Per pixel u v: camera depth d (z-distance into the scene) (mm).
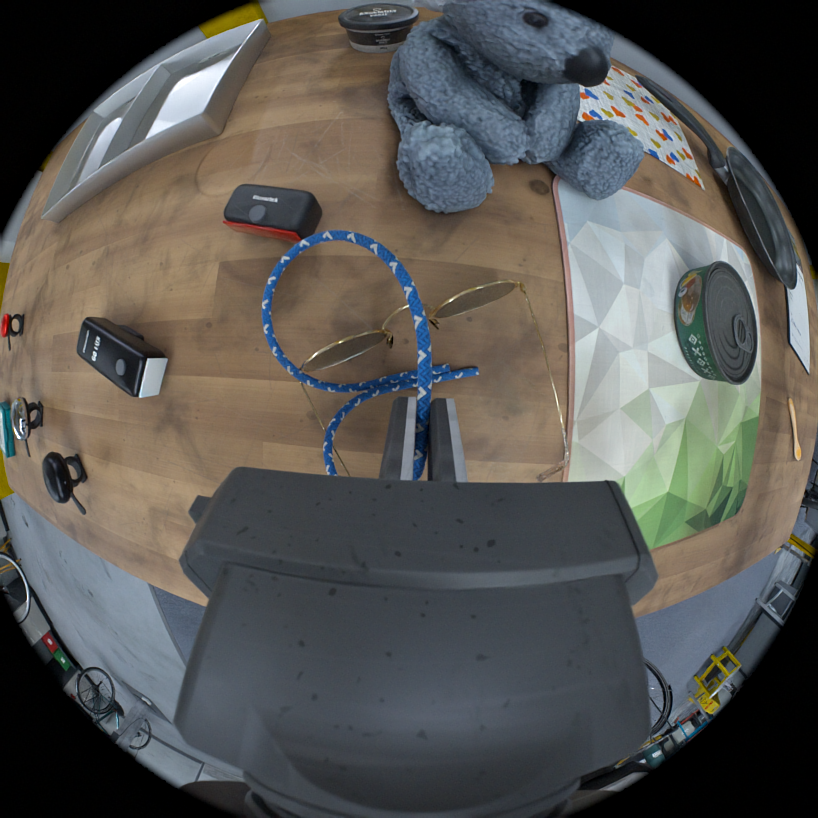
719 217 172
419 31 81
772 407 202
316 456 214
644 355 197
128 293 197
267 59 156
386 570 51
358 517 60
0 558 1061
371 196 188
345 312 200
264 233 168
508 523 58
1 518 1151
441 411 117
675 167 166
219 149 178
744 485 214
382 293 198
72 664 1466
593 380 201
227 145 177
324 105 172
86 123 115
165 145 158
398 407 120
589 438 207
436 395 207
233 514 59
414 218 190
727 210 169
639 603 236
